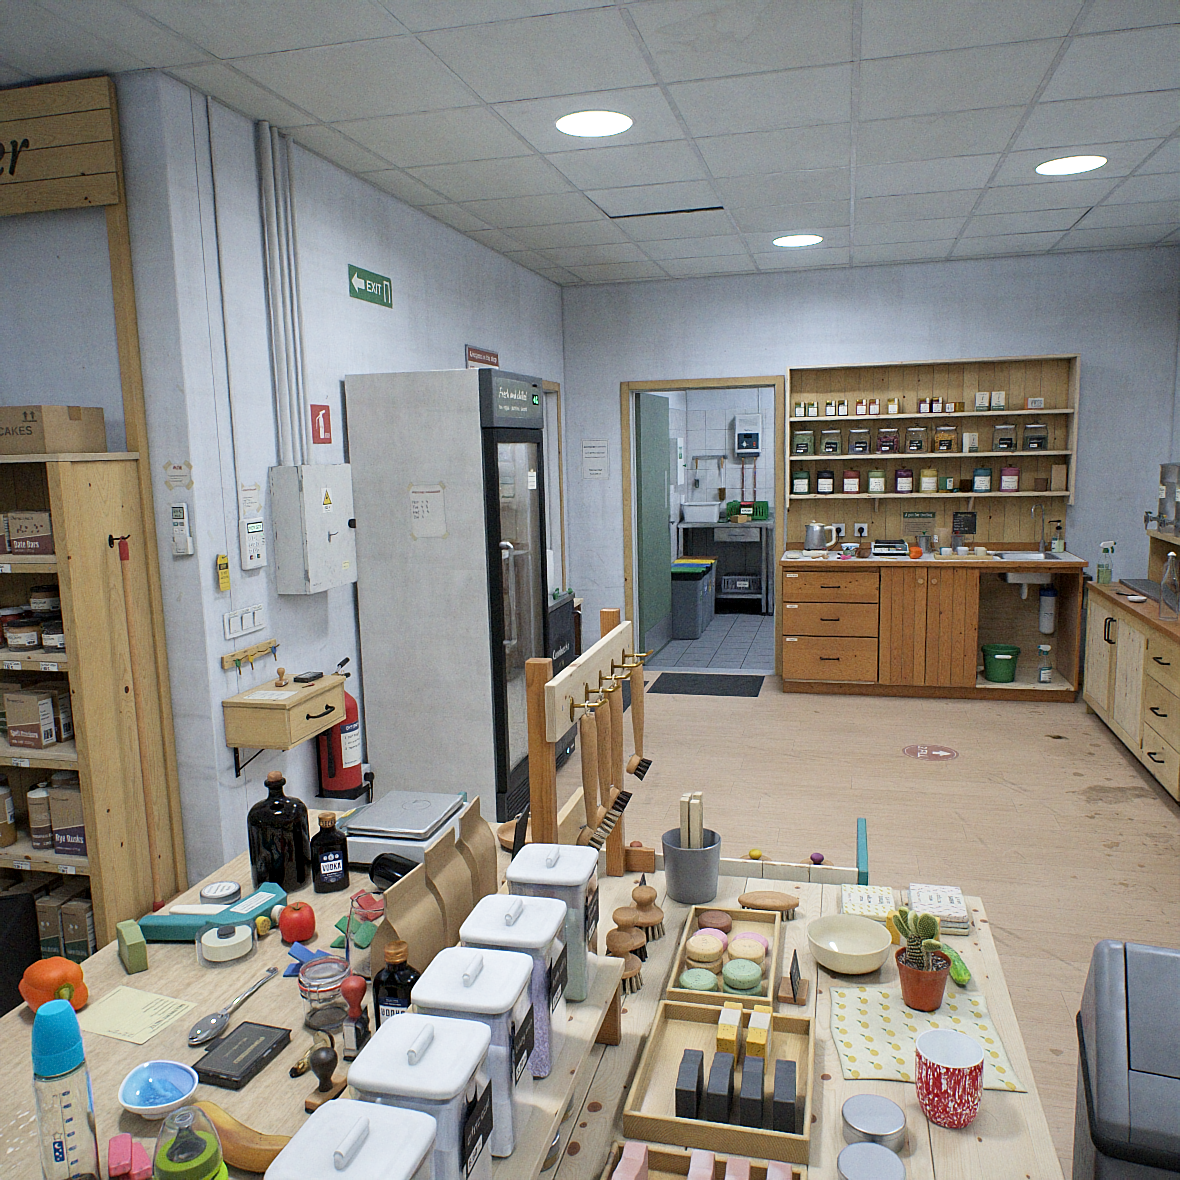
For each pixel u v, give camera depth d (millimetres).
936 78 3179
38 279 3156
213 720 3246
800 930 1807
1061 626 6515
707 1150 1251
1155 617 4662
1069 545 6540
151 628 3190
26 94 2997
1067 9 2689
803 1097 1335
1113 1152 1466
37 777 3398
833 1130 1281
